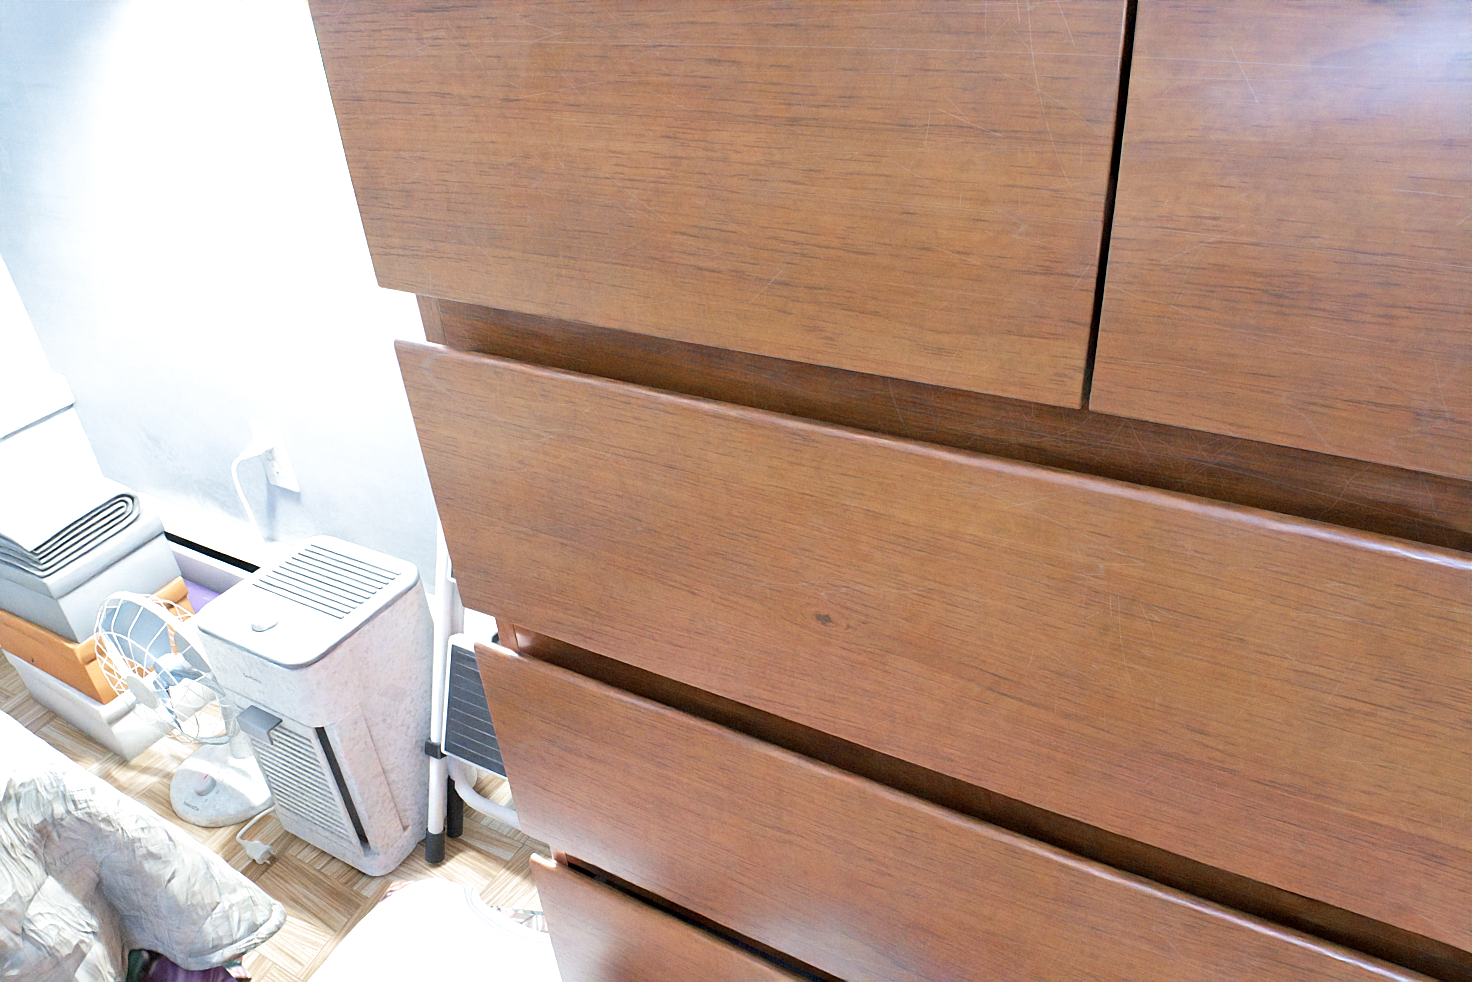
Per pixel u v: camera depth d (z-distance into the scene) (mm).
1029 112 367
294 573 1375
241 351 1589
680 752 669
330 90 528
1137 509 423
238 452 1745
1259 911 530
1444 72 301
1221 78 331
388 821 1402
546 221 501
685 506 553
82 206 1614
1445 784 415
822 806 624
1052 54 353
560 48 448
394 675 1352
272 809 1546
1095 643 467
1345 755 432
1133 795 500
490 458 614
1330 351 356
